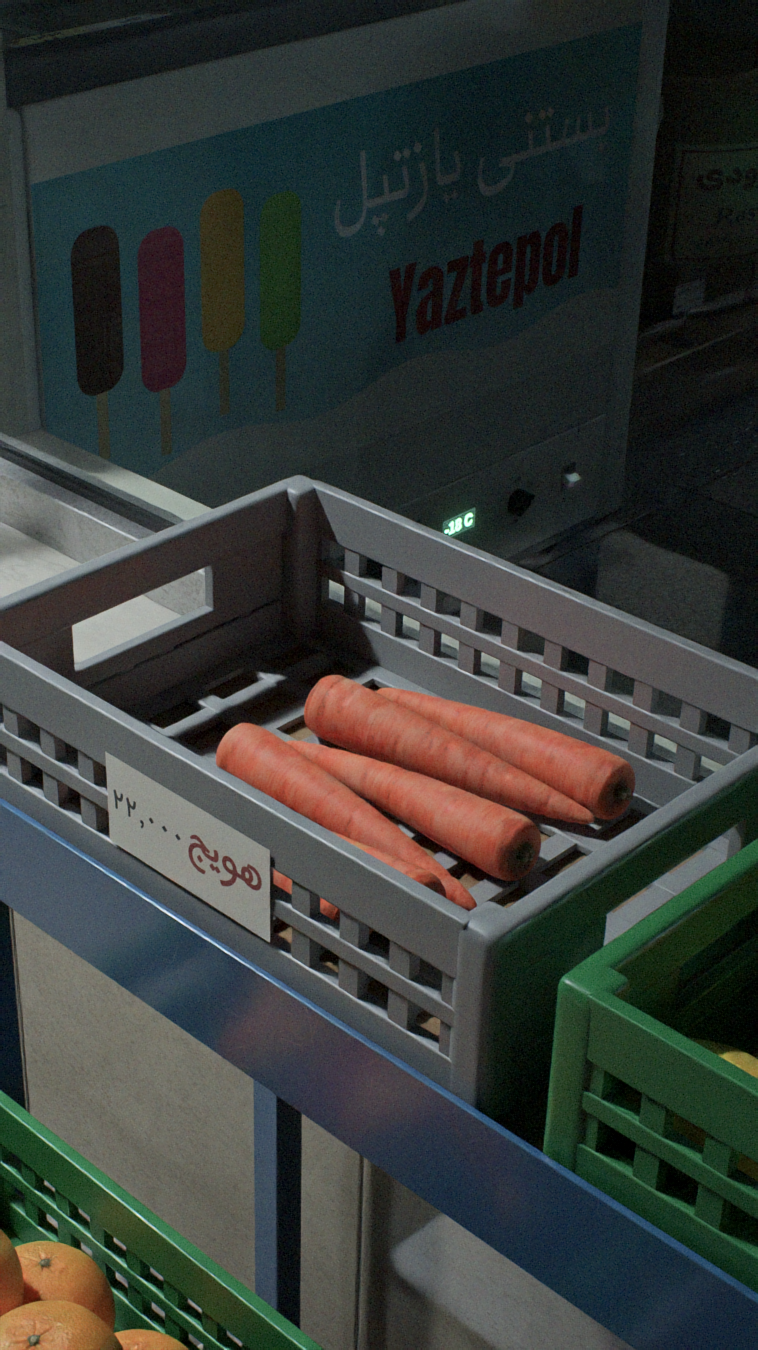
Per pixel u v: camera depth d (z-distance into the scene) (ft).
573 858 3.297
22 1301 3.240
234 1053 3.096
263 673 3.765
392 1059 2.806
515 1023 2.700
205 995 3.096
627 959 2.559
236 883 2.956
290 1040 2.970
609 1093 2.555
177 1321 3.369
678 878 3.220
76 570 3.451
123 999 5.254
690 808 2.841
